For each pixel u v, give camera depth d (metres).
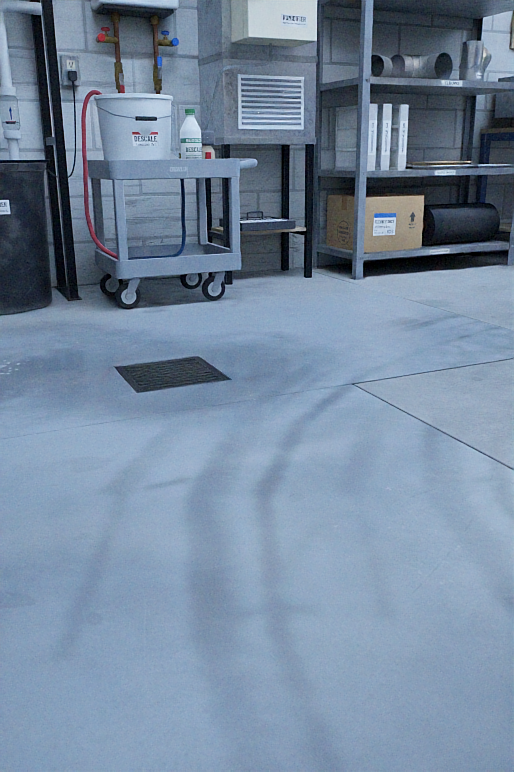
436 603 0.937
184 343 2.241
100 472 1.333
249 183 3.457
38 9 2.707
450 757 0.698
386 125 3.237
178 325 2.479
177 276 3.438
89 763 0.694
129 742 0.719
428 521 1.145
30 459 1.392
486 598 0.946
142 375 1.925
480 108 3.893
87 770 0.686
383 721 0.743
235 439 1.482
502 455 1.393
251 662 0.831
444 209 3.543
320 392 1.770
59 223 3.100
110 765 0.692
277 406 1.674
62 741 0.721
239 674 0.812
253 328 2.427
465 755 0.700
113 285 2.973
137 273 2.667
